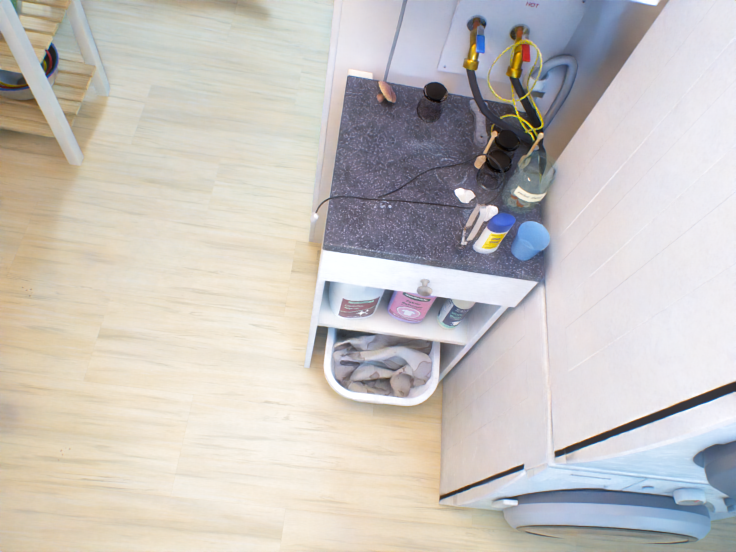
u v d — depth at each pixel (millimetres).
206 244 2087
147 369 1861
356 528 1752
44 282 1933
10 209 2027
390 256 1163
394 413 1925
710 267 712
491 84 1402
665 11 903
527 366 1251
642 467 953
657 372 790
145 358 1876
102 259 2000
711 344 692
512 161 1309
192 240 2085
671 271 790
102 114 2261
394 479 1832
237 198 2191
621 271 922
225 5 2623
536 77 1302
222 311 1986
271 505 1743
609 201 995
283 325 1999
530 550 1803
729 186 701
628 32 1240
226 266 2062
